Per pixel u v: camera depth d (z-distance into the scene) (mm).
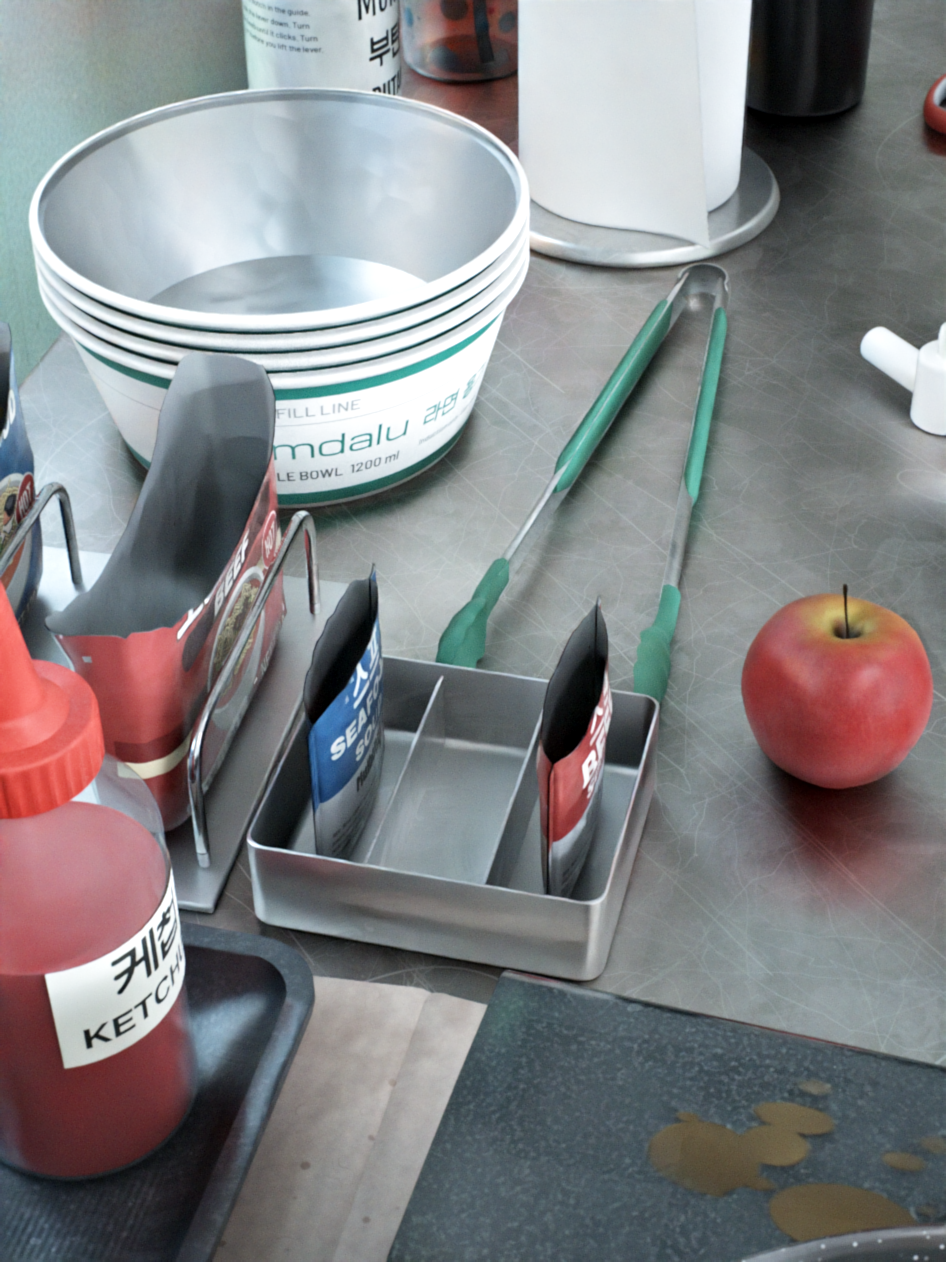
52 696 521
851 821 708
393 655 778
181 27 3215
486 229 879
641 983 654
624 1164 480
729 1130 486
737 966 659
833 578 810
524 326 955
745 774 726
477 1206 472
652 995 651
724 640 782
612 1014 516
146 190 905
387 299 776
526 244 842
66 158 867
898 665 688
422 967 661
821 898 681
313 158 925
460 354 822
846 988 652
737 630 786
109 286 888
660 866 693
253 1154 581
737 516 841
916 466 867
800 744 694
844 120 1112
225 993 636
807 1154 481
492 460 873
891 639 693
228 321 768
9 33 3243
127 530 701
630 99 960
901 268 991
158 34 3193
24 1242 574
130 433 853
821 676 685
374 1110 612
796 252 1004
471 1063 503
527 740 728
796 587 806
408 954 665
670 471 866
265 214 933
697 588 806
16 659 506
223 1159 577
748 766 729
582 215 1008
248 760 730
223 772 726
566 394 911
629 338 946
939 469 865
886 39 1190
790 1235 464
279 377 783
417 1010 641
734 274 988
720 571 814
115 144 890
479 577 813
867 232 1018
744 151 1067
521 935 646
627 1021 514
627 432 888
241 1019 629
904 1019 642
